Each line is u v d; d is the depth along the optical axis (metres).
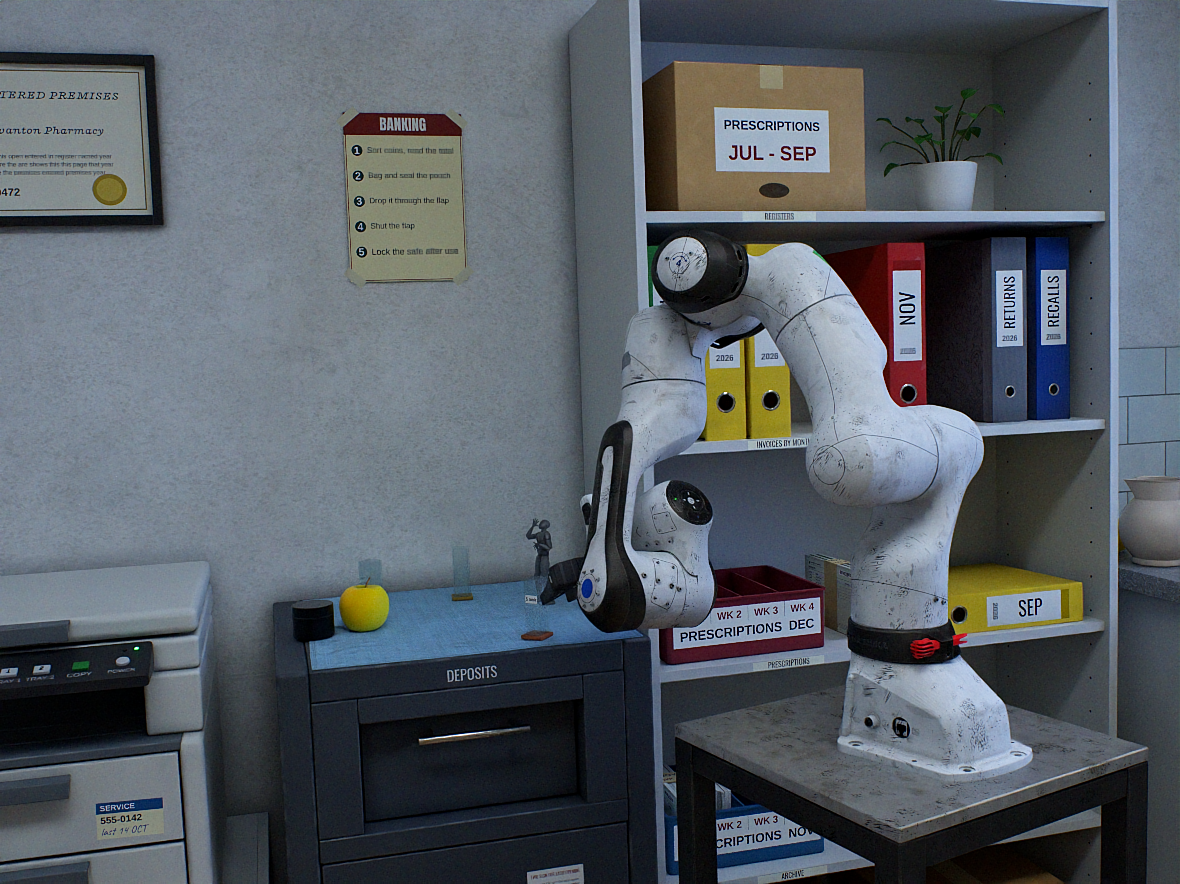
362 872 1.627
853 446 1.245
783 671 2.310
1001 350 2.071
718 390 1.897
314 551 2.078
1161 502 2.218
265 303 2.026
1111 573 2.092
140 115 1.948
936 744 1.251
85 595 1.714
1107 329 2.063
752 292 1.419
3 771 1.507
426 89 2.074
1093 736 1.339
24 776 1.510
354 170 2.047
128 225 1.959
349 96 2.039
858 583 1.336
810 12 1.992
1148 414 2.524
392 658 1.642
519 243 2.137
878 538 1.340
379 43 2.047
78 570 1.927
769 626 1.969
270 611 2.065
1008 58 2.288
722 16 1.999
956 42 2.225
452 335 2.116
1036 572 2.296
